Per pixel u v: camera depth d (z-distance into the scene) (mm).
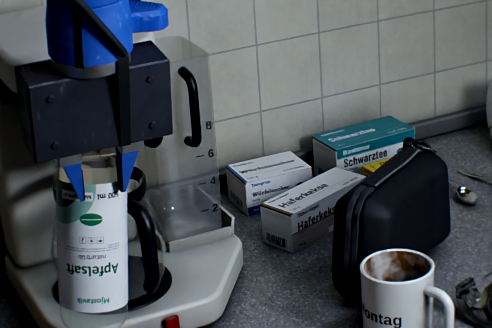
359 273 1329
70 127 1019
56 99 1001
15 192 1365
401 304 1221
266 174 1607
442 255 1462
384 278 1291
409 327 1234
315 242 1519
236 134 1685
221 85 1648
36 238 1397
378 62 1750
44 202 1386
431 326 1260
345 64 1726
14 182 1361
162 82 1036
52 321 1288
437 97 1820
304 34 1679
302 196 1521
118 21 983
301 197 1518
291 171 1611
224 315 1361
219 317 1340
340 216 1329
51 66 1020
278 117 1706
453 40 1798
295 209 1486
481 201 1598
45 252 1408
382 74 1761
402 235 1359
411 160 1402
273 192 1609
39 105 997
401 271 1289
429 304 1240
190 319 1313
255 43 1649
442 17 1775
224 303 1350
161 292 1330
